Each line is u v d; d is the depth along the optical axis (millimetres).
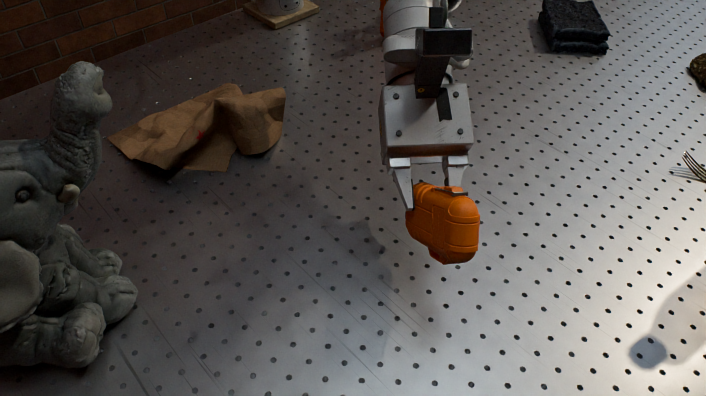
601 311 562
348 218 655
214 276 591
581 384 503
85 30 1906
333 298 572
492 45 960
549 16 970
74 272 491
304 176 708
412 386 502
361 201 676
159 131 751
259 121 712
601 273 598
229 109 699
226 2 2241
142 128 763
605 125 794
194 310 559
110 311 524
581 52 947
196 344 531
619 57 937
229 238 630
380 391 498
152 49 941
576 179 708
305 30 993
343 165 724
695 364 517
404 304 567
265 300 569
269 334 540
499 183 705
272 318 554
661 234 640
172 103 824
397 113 542
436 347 531
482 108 821
